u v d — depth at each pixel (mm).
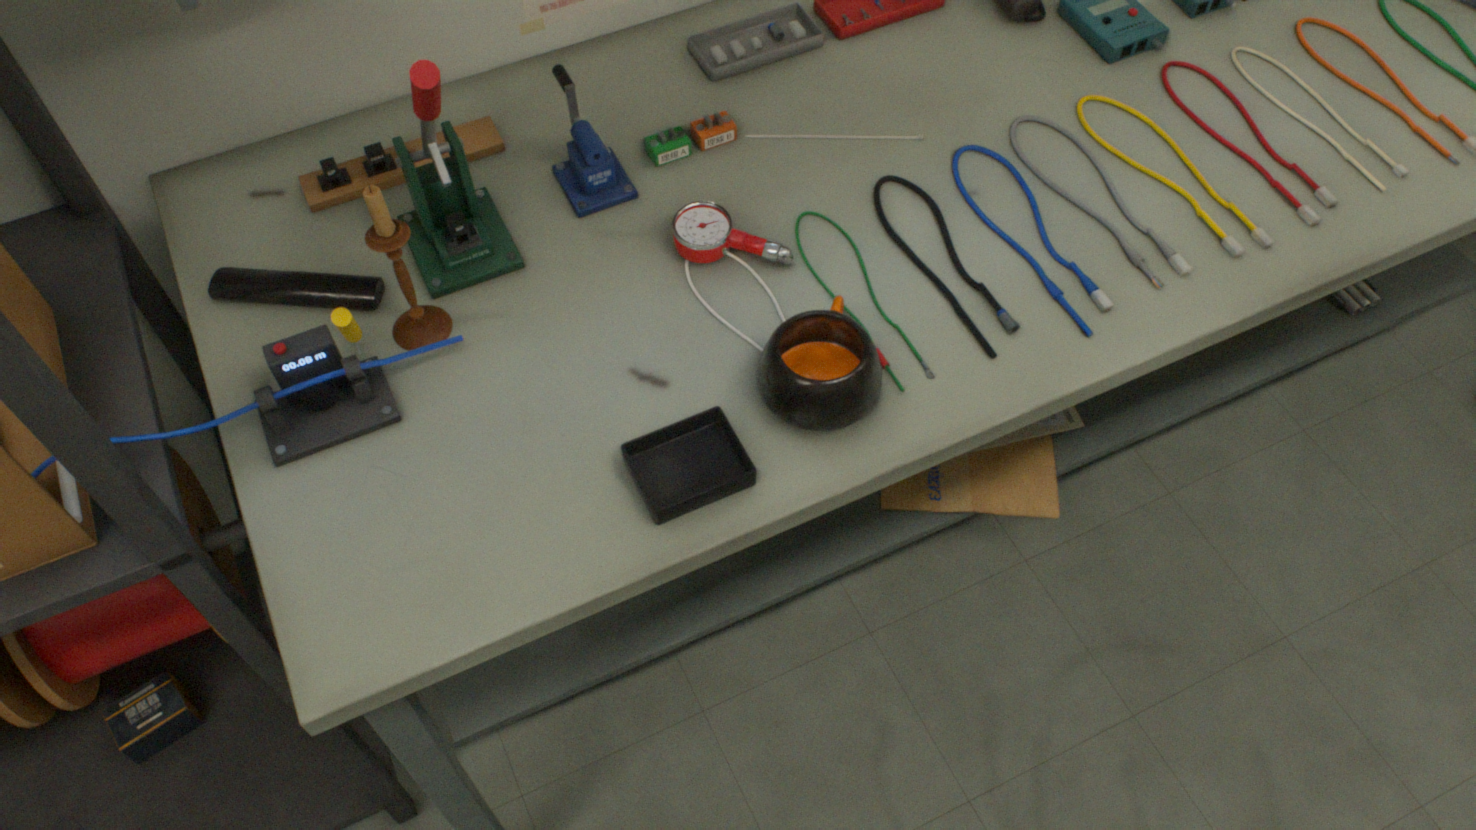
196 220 1238
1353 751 1761
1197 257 1195
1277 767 1749
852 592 1918
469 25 1320
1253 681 1825
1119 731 1782
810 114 1322
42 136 1154
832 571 1718
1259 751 1763
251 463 1065
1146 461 2055
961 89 1344
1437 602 1898
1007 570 1937
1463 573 1927
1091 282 1165
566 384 1112
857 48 1386
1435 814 1708
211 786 1648
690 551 1010
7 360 779
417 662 955
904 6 1426
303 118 1316
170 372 1516
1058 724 1789
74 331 1154
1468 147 1282
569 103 1209
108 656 1335
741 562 1728
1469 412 2107
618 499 1040
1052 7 1426
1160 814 1711
